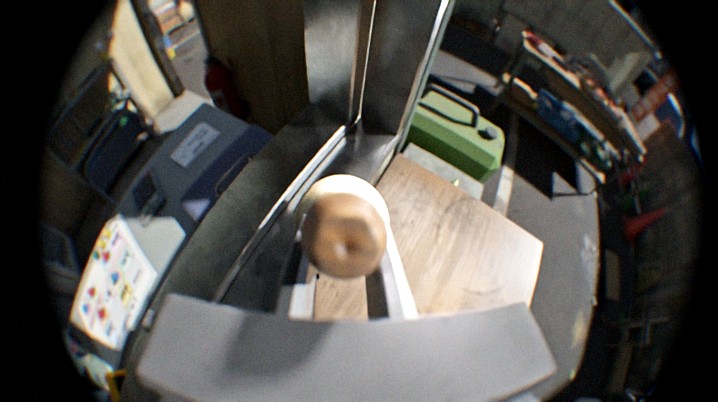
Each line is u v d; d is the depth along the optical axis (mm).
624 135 1014
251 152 444
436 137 861
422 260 274
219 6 525
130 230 399
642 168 1669
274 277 204
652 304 912
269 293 197
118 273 335
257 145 453
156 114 1430
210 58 694
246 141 454
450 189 322
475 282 269
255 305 189
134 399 86
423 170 329
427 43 167
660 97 1000
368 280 87
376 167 270
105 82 697
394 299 61
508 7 2059
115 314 287
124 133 545
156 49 985
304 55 641
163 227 427
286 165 235
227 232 197
